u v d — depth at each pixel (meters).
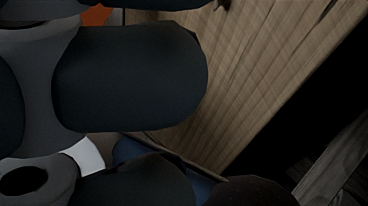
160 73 0.099
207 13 0.406
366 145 0.564
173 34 0.103
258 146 0.833
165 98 0.100
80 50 0.099
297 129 0.851
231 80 0.465
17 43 0.093
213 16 0.403
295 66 0.373
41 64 0.096
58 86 0.098
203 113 0.579
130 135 0.153
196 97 0.105
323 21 0.313
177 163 0.124
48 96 0.099
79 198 0.107
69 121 0.102
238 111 0.506
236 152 0.597
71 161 0.115
